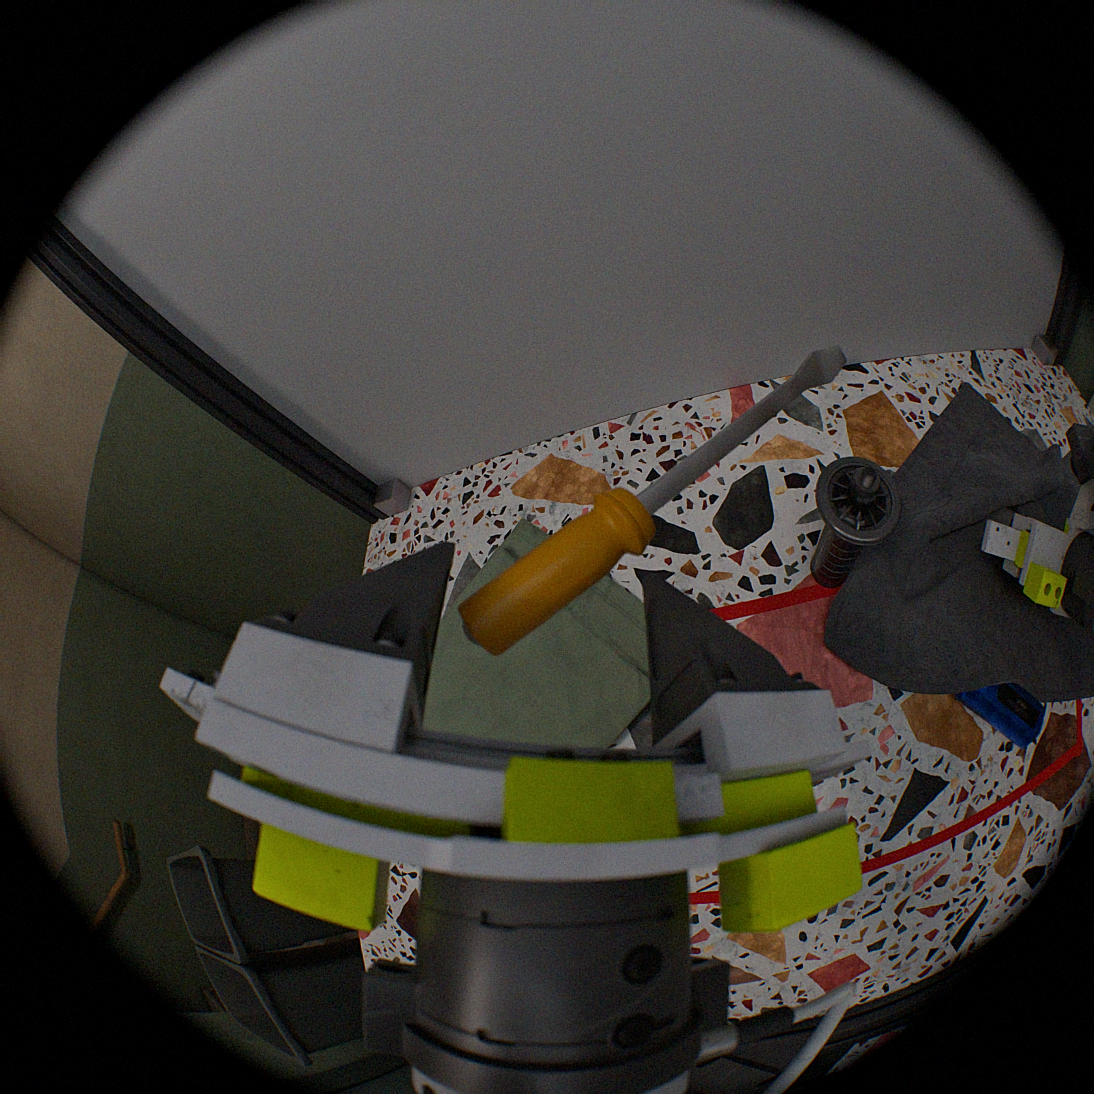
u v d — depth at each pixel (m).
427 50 0.098
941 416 0.280
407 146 0.178
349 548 0.983
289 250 0.237
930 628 0.207
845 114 0.101
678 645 0.113
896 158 0.115
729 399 0.416
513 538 0.457
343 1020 0.290
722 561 0.353
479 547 0.482
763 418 0.145
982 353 0.261
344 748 0.062
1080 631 0.112
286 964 0.367
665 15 0.066
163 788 1.065
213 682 0.075
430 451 0.516
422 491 0.573
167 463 0.589
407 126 0.161
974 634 0.189
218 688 0.061
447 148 0.186
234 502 0.752
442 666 0.425
